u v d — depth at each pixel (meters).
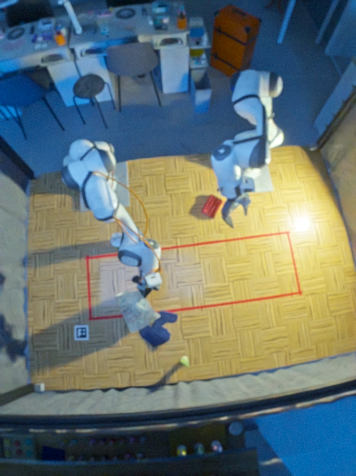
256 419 2.116
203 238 1.656
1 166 1.469
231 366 1.457
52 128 2.915
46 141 2.870
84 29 2.267
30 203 1.737
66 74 2.550
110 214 1.109
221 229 1.669
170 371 1.456
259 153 0.946
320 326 1.502
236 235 1.657
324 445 2.027
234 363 1.461
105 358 1.478
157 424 0.814
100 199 1.071
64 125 2.921
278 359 1.460
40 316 1.542
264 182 1.735
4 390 1.219
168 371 1.456
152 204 1.719
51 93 3.060
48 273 1.611
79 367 1.464
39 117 2.965
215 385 1.306
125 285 1.587
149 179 1.765
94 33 2.258
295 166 1.779
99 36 2.254
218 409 0.824
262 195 1.725
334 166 1.708
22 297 1.543
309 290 1.560
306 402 0.822
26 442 1.527
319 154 1.804
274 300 1.550
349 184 1.584
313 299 1.546
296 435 2.064
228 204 1.082
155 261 1.239
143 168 1.788
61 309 1.553
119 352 1.486
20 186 1.683
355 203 1.539
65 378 1.447
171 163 1.794
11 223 1.523
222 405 0.828
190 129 2.870
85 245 1.655
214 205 1.680
